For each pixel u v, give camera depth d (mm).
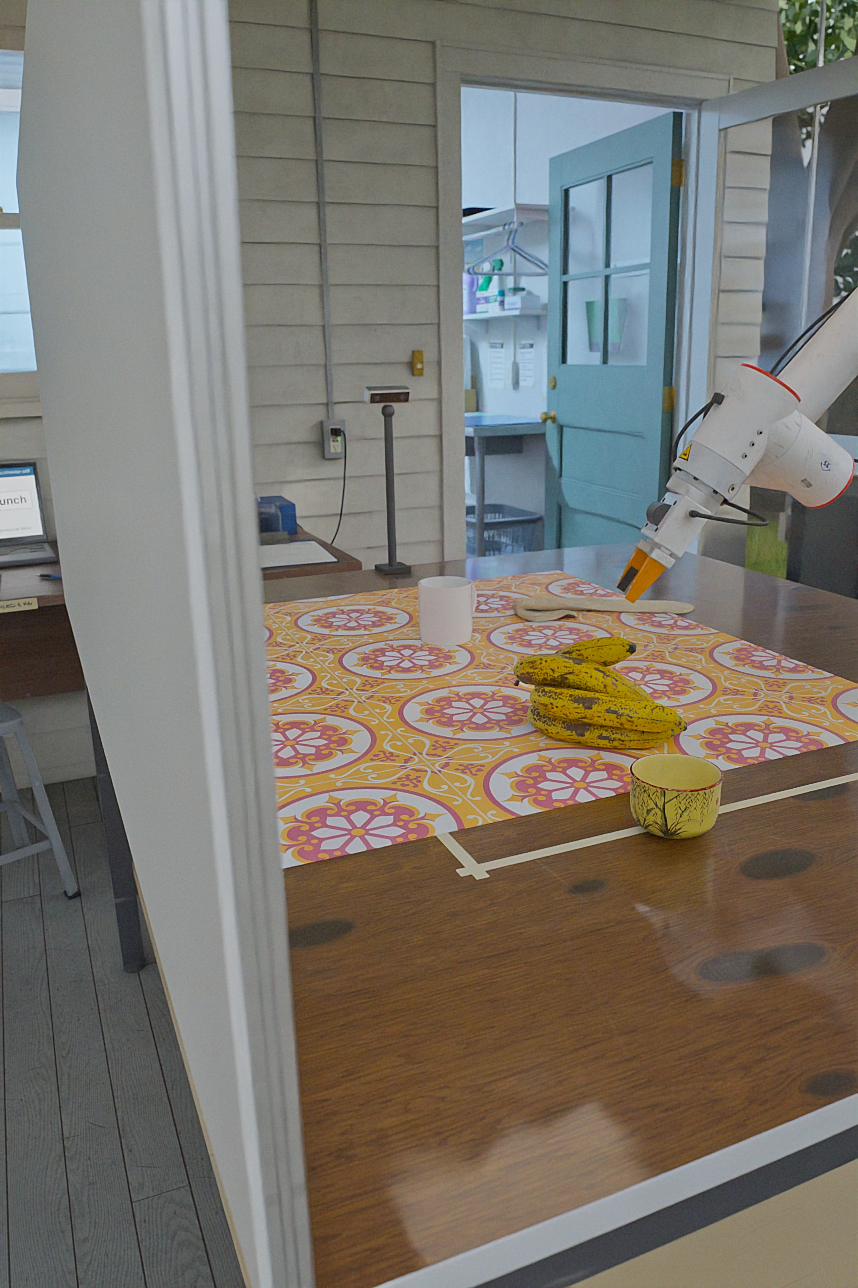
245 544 348
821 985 687
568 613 1639
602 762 1070
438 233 2972
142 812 696
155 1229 1409
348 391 2991
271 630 1608
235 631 359
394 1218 506
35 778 2215
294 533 2762
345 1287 467
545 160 4498
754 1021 652
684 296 3487
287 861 873
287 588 1899
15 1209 1442
